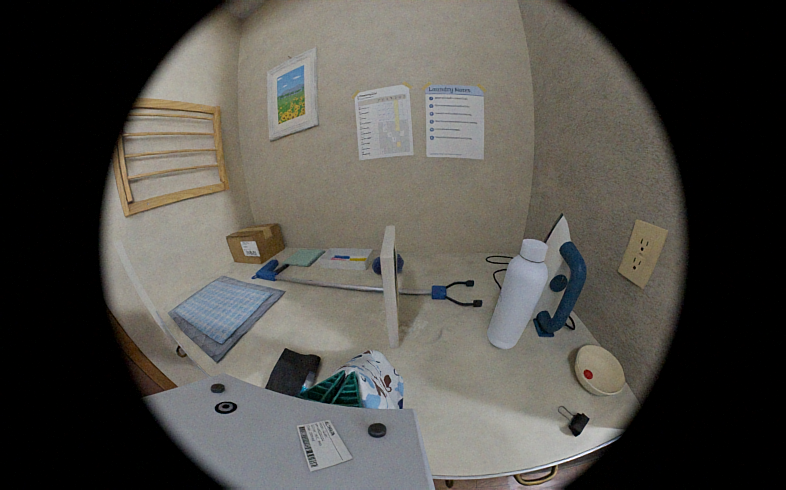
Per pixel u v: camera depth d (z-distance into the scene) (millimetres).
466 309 393
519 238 622
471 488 323
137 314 266
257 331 328
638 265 140
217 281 508
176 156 360
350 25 388
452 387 223
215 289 457
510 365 237
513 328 243
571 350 219
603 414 92
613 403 95
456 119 503
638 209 141
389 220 701
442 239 691
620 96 113
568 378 174
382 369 263
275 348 292
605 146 192
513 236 625
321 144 621
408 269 597
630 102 99
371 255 662
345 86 511
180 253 430
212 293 432
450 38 372
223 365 223
